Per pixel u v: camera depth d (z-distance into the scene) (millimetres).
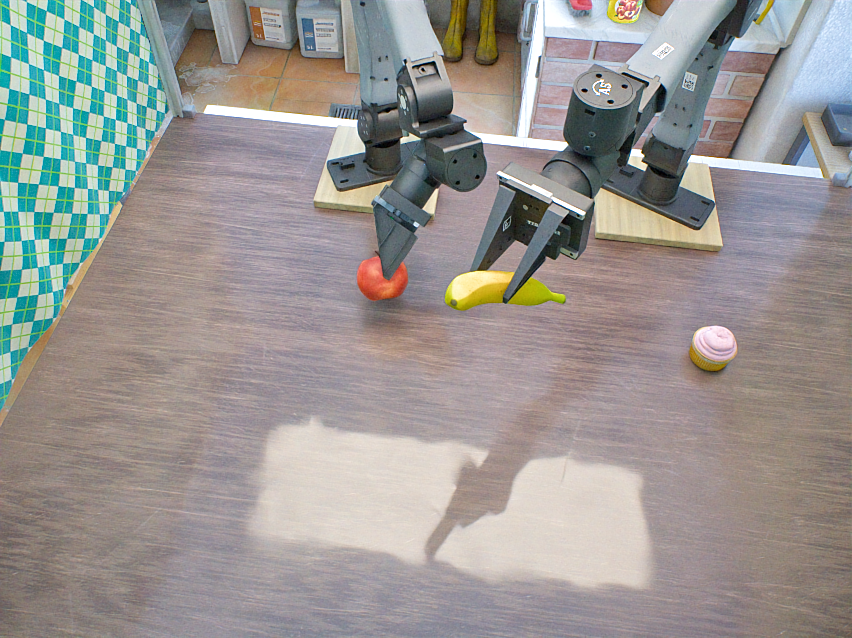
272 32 3014
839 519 892
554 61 1769
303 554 844
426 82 912
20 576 819
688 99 1005
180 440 930
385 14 922
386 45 1057
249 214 1186
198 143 1293
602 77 693
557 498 897
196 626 792
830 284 1131
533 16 2196
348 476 907
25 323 986
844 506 902
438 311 1074
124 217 1173
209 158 1269
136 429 938
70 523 859
